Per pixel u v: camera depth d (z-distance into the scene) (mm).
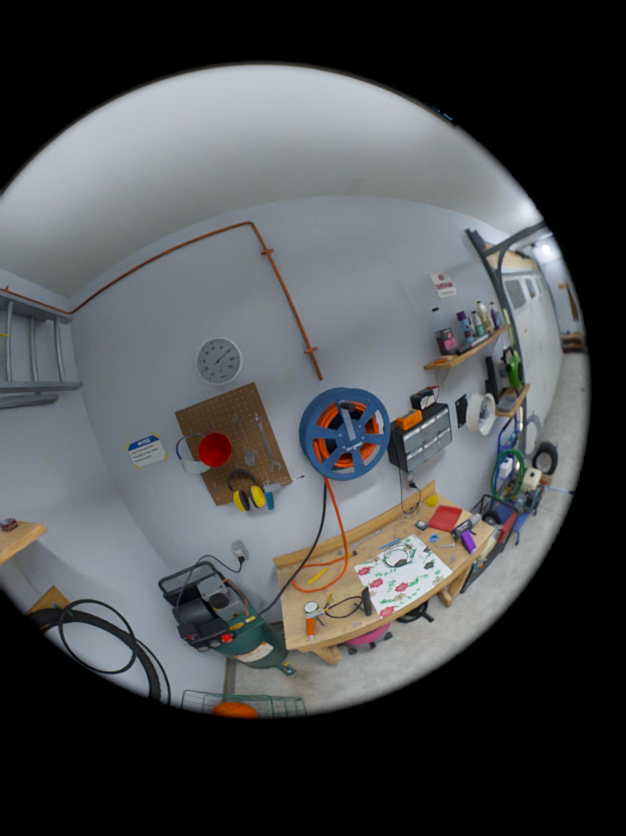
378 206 860
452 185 527
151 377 866
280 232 859
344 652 506
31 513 318
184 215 757
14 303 355
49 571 239
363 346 878
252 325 869
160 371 866
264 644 507
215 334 867
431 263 874
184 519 884
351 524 899
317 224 860
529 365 859
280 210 855
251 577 899
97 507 678
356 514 898
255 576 899
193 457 852
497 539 483
